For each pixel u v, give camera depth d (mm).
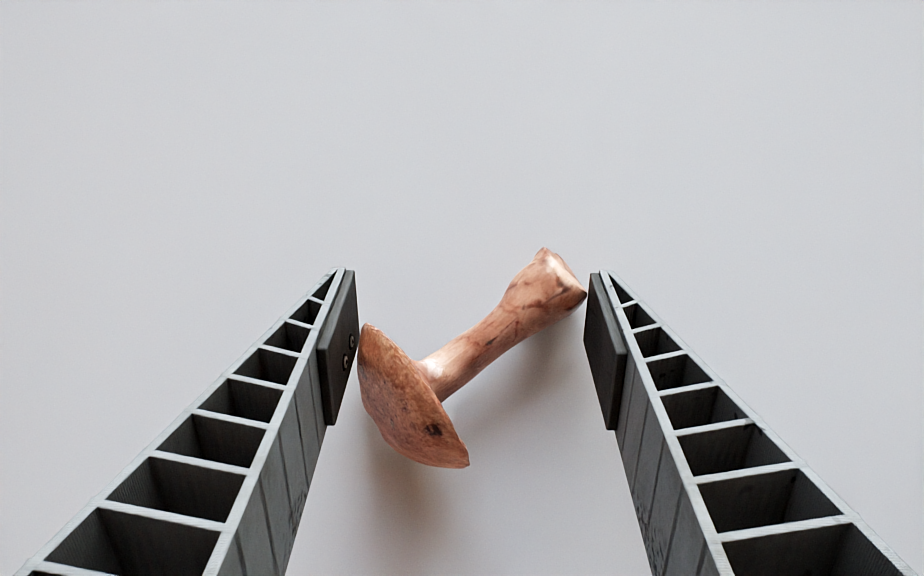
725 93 162
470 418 162
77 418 166
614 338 123
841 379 159
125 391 166
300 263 165
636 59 163
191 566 85
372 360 136
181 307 166
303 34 166
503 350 148
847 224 160
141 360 166
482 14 165
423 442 134
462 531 162
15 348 167
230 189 166
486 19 164
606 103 163
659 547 98
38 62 169
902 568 75
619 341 122
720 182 161
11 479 167
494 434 162
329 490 163
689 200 161
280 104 166
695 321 161
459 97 164
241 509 83
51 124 168
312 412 118
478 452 162
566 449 161
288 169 166
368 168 165
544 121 163
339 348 132
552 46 164
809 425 159
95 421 166
